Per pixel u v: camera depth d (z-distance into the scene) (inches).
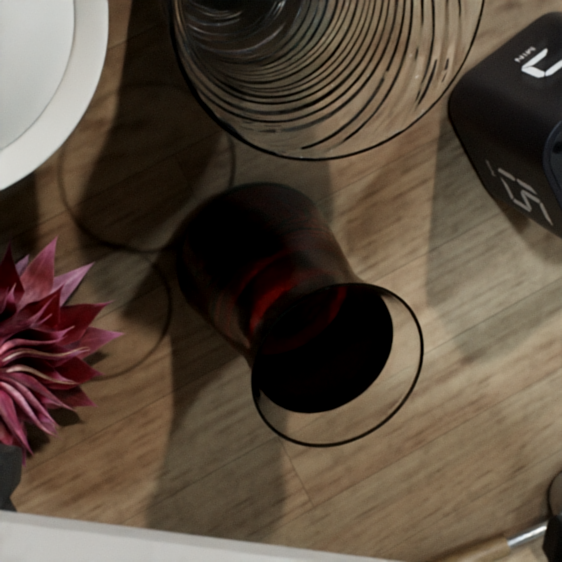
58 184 14.52
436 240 16.85
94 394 15.99
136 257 15.32
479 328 17.82
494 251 17.29
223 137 15.02
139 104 14.44
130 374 16.05
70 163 14.46
